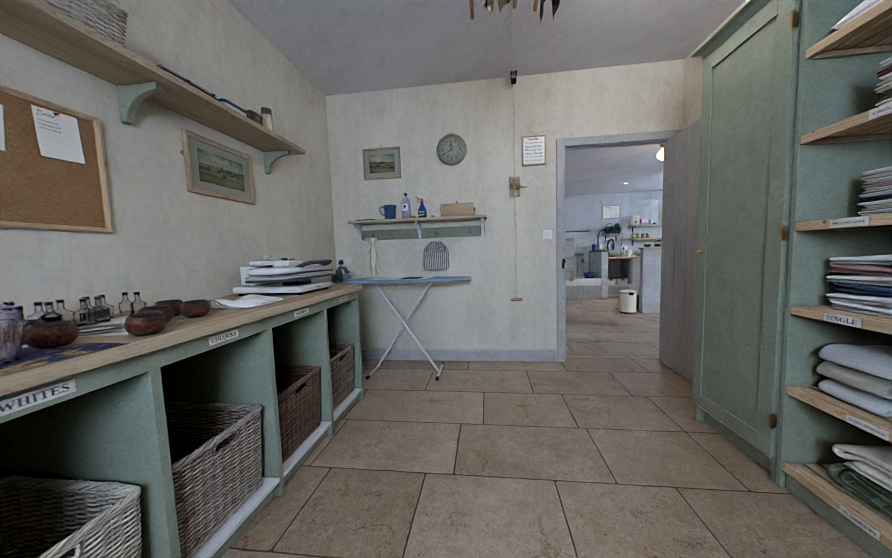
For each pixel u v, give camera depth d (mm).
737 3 2058
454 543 1153
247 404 1364
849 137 1212
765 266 1392
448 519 1258
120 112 1325
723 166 1634
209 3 1778
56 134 1120
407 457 1652
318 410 1801
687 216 2442
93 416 915
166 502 915
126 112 1321
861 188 1237
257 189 2120
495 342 3060
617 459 1583
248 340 1363
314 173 2832
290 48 2356
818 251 1274
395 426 1956
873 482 1111
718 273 1687
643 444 1697
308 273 1808
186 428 1399
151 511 918
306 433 1688
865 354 1134
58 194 1123
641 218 7050
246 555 1133
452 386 2517
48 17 943
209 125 1728
